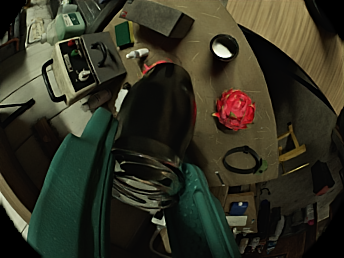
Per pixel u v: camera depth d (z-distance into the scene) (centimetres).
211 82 33.0
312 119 79.2
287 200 150.6
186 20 21.8
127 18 21.8
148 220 52.0
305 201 128.8
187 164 7.7
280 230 149.2
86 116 46.3
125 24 29.4
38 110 28.7
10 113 17.2
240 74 28.4
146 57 36.1
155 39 31.8
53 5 25.5
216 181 53.7
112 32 34.5
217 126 39.3
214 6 20.8
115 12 30.6
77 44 24.7
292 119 94.4
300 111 85.4
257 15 18.8
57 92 36.6
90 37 28.2
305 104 78.8
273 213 184.9
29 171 20.4
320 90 18.4
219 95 34.0
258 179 43.3
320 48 12.0
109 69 35.0
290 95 85.3
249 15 19.9
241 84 29.7
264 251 144.1
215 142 42.7
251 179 44.9
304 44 15.5
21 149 19.8
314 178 81.3
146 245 38.7
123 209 45.4
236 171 43.2
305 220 102.4
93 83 30.2
